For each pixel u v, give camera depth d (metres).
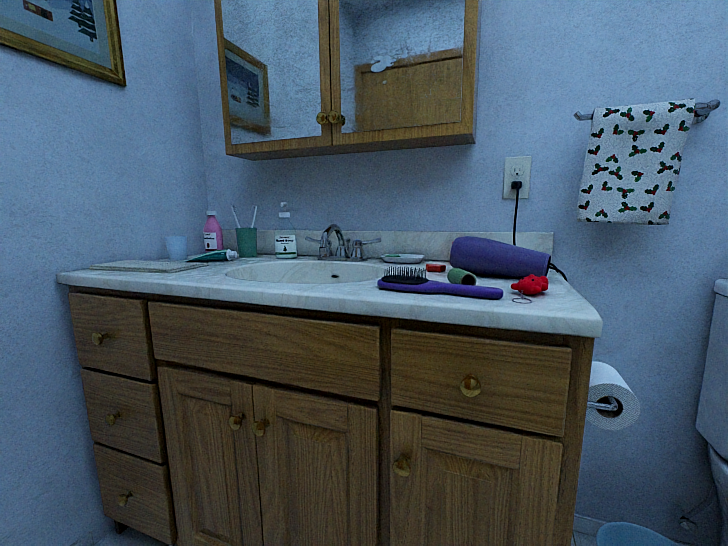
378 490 0.655
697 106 0.747
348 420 0.637
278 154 1.123
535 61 0.898
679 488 0.946
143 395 0.838
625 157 0.800
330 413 0.649
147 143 1.114
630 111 0.778
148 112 1.111
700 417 0.851
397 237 1.086
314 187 1.183
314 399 0.657
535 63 0.898
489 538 0.580
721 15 0.761
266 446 0.721
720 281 0.797
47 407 0.899
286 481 0.730
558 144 0.910
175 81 1.196
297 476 0.707
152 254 1.151
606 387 0.633
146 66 1.097
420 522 0.621
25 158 0.830
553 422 0.508
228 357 0.717
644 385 0.934
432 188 1.044
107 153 1.002
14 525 0.848
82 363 0.905
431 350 0.557
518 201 0.967
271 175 1.235
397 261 0.996
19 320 0.836
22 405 0.850
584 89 0.871
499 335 0.535
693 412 0.905
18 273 0.829
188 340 0.750
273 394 0.691
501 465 0.551
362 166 1.110
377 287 0.669
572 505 0.539
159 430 0.849
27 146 0.832
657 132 0.766
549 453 0.518
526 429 0.524
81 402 0.974
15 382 0.835
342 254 1.071
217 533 0.833
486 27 0.924
